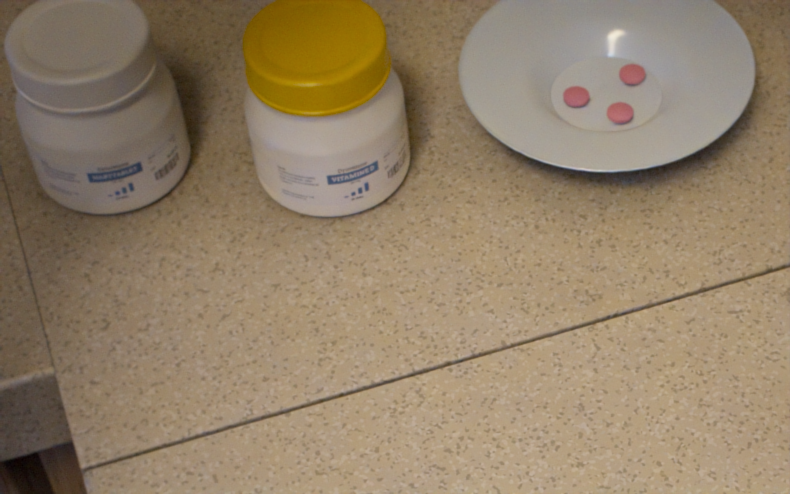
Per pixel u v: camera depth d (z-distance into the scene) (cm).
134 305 59.9
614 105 64.1
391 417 57.0
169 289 60.4
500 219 62.2
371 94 58.9
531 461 56.0
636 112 64.5
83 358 58.6
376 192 61.8
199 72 66.8
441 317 59.5
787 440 56.4
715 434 56.5
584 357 58.5
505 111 62.9
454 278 60.6
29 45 58.7
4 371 58.3
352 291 60.2
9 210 62.6
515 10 66.0
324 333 59.1
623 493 55.2
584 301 59.9
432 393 57.6
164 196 63.0
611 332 59.1
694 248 61.3
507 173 63.5
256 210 62.5
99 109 58.6
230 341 59.0
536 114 63.1
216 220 62.2
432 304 59.9
